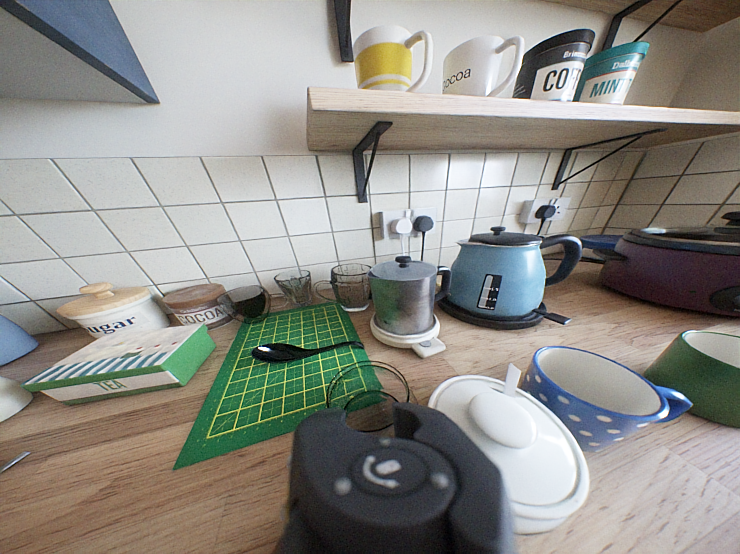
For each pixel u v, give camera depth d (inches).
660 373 8.91
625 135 17.55
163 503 6.71
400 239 22.05
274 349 12.63
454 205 21.74
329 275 21.99
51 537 6.14
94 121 12.53
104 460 8.01
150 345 11.36
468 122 11.90
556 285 20.10
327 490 2.31
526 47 16.56
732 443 7.28
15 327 14.63
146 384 10.55
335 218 19.10
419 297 11.15
